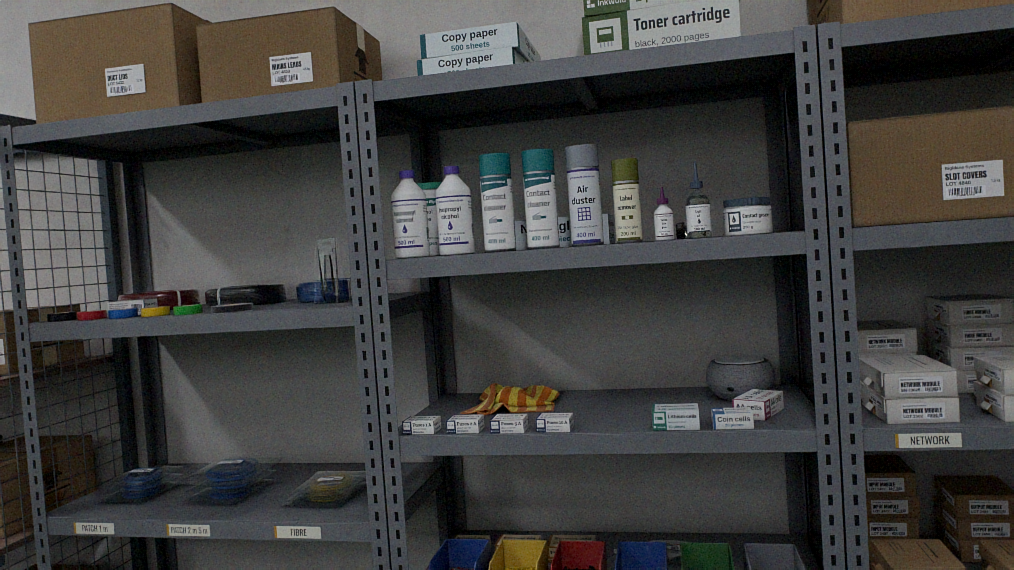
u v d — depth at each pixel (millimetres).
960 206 1360
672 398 1740
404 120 1816
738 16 1547
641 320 1885
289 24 1670
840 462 1390
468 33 1565
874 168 1392
